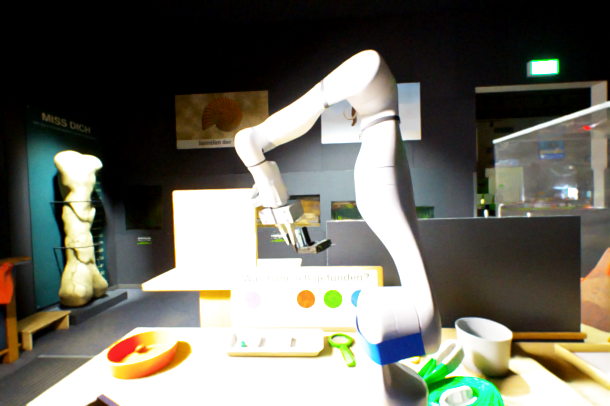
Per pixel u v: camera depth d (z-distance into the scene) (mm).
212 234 1004
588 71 3272
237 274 931
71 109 3075
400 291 368
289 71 3483
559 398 594
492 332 754
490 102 9545
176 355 803
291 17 3393
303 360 761
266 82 3504
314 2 3146
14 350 2023
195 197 1005
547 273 930
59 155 2749
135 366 694
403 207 387
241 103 3523
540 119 11545
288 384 663
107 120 3596
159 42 3573
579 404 576
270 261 1351
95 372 732
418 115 3395
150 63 3588
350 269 908
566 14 3270
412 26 3379
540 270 931
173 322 2609
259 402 607
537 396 601
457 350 632
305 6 3207
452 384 565
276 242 3551
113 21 3375
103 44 3563
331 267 917
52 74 2864
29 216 2601
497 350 661
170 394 640
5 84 2430
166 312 2853
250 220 995
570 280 926
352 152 3463
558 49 3285
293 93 3487
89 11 3190
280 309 925
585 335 917
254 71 3509
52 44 2873
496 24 3320
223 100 3536
